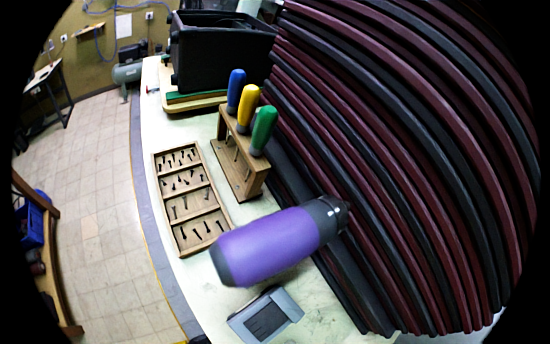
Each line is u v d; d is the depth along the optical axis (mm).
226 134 407
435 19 80
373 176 211
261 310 228
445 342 487
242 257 129
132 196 1113
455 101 104
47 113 904
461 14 54
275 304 240
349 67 178
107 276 722
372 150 205
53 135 924
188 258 286
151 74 539
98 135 1224
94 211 902
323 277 345
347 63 178
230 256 128
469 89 82
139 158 1300
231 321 211
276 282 313
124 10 901
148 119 422
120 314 620
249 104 270
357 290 261
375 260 231
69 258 602
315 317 288
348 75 196
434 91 110
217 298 262
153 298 800
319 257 352
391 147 177
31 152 654
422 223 160
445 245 134
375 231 219
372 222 220
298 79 268
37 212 426
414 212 171
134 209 1071
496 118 66
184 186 353
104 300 612
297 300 302
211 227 328
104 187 1035
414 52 121
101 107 1396
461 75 84
